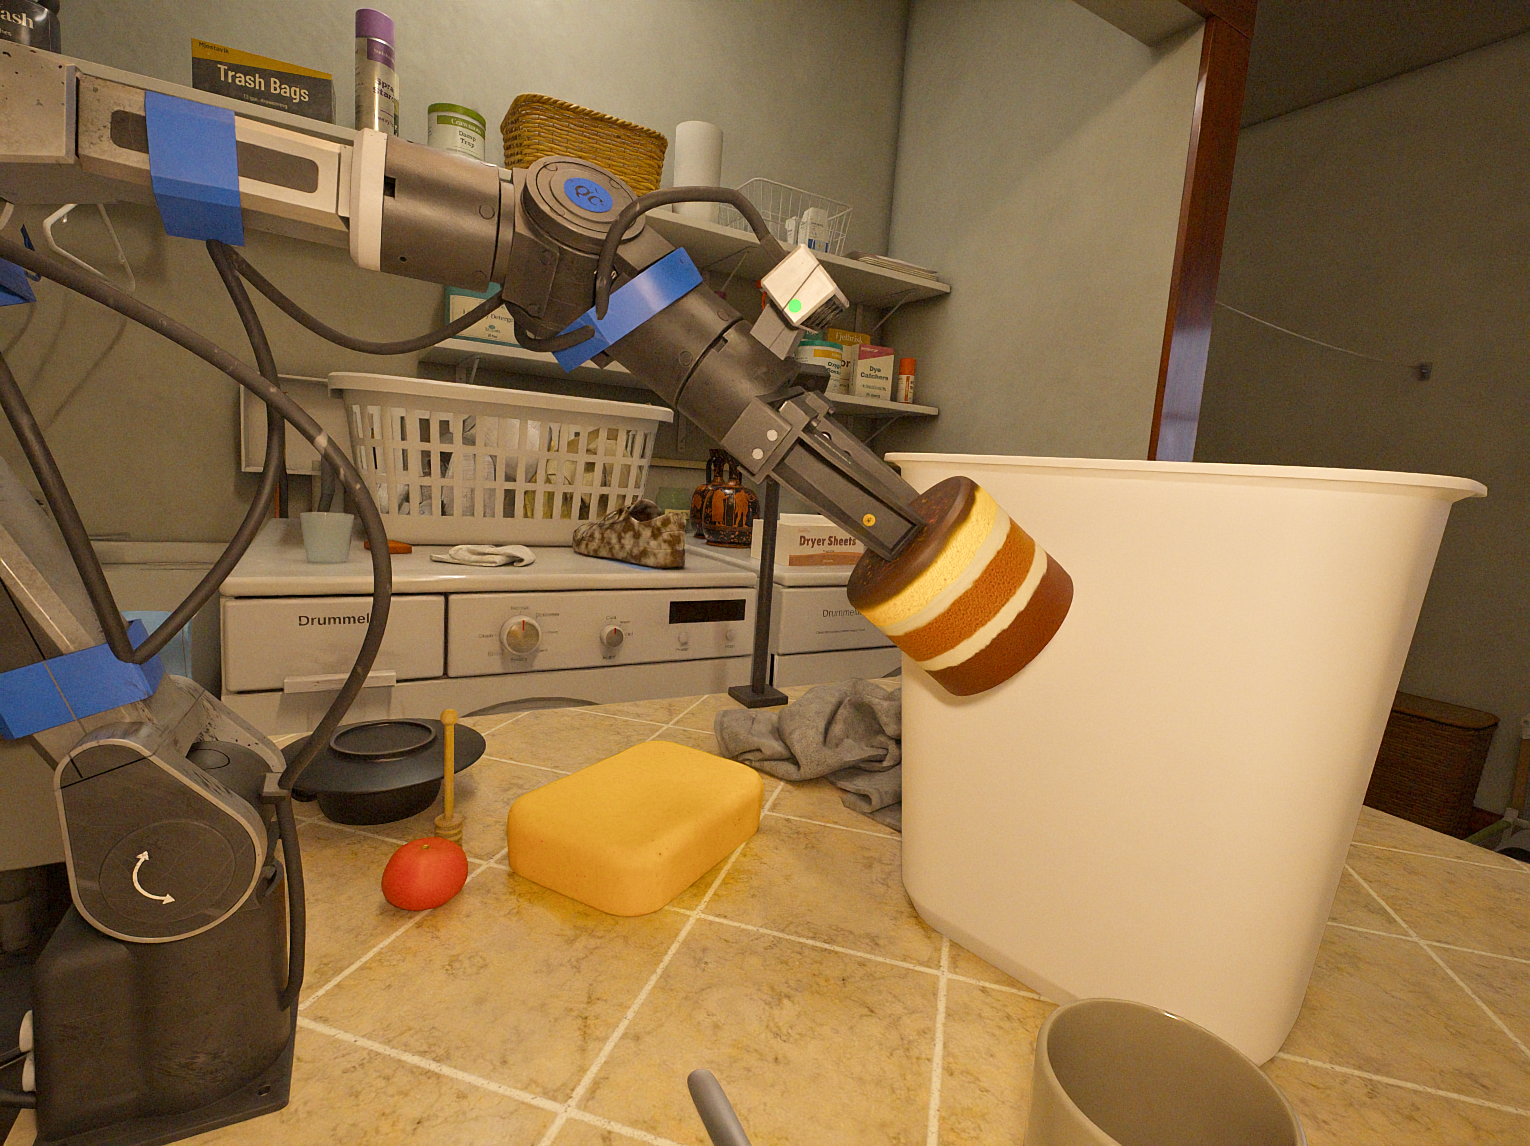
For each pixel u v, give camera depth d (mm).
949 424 2072
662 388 364
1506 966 500
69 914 321
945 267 2082
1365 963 493
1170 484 353
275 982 346
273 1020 346
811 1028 401
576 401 1223
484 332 1532
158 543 1482
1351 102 2538
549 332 381
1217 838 355
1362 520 311
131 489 1459
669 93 1882
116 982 305
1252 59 2397
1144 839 380
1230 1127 264
